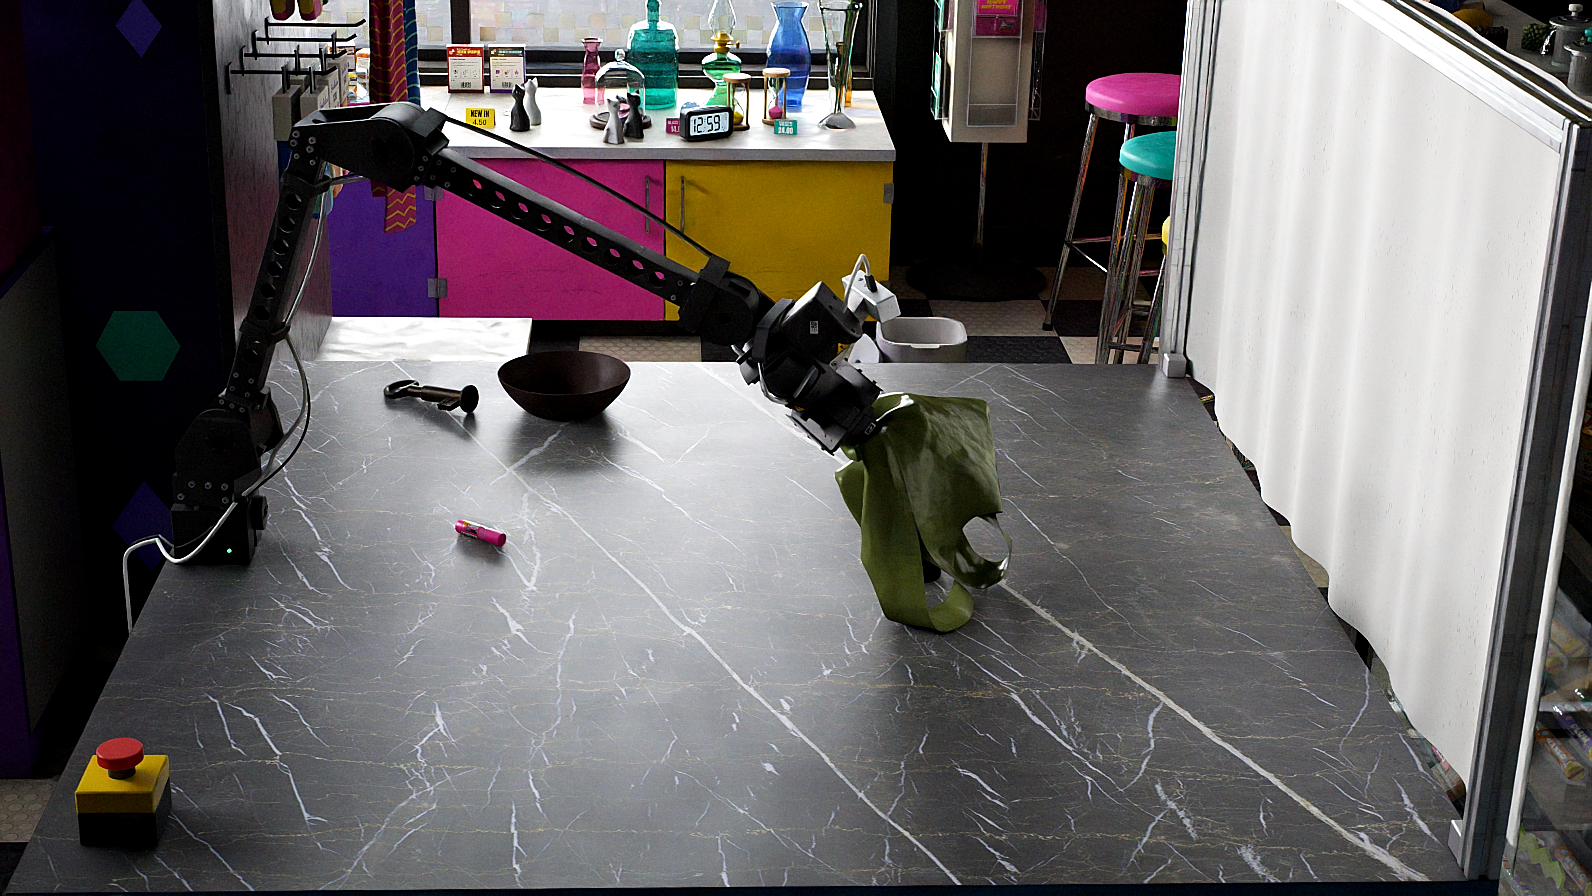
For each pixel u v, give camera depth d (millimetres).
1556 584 1942
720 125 5588
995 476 2550
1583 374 1894
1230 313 3034
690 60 6301
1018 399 3173
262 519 2619
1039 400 3171
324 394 3134
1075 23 6226
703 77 6094
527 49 6276
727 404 3131
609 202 5553
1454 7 4834
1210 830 2114
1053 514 2798
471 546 2673
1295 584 2623
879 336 5154
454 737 2247
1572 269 1847
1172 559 2680
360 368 3234
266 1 3742
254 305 2516
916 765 2215
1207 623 2522
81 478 3982
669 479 2876
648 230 5542
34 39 3707
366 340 4386
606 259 2461
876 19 6089
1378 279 2415
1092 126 5627
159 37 3716
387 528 2716
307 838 2068
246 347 2535
